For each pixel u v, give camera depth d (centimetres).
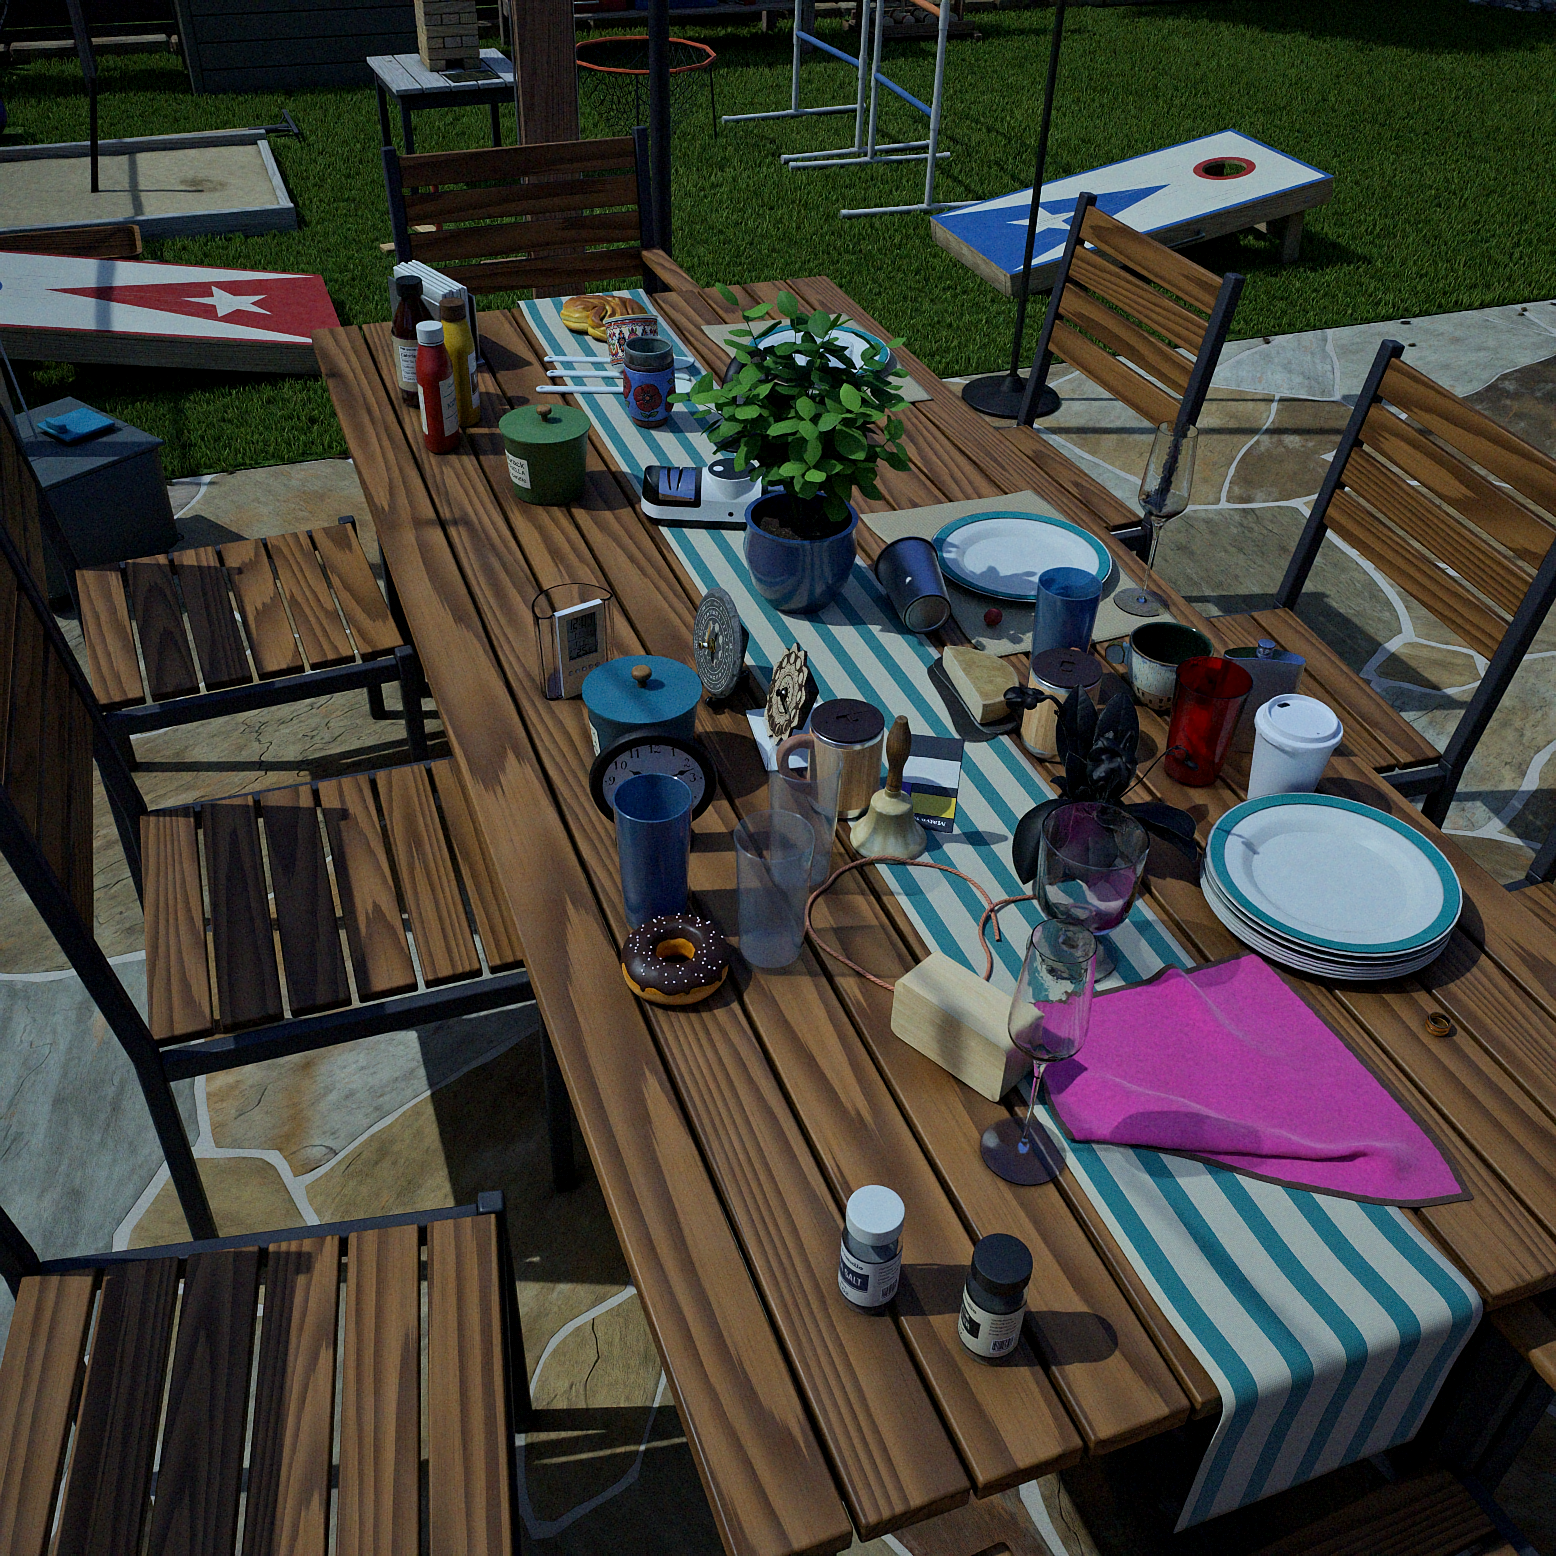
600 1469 184.0
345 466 391.9
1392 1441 130.0
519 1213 212.7
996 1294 109.6
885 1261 113.9
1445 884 152.6
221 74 665.1
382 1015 184.4
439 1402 143.4
